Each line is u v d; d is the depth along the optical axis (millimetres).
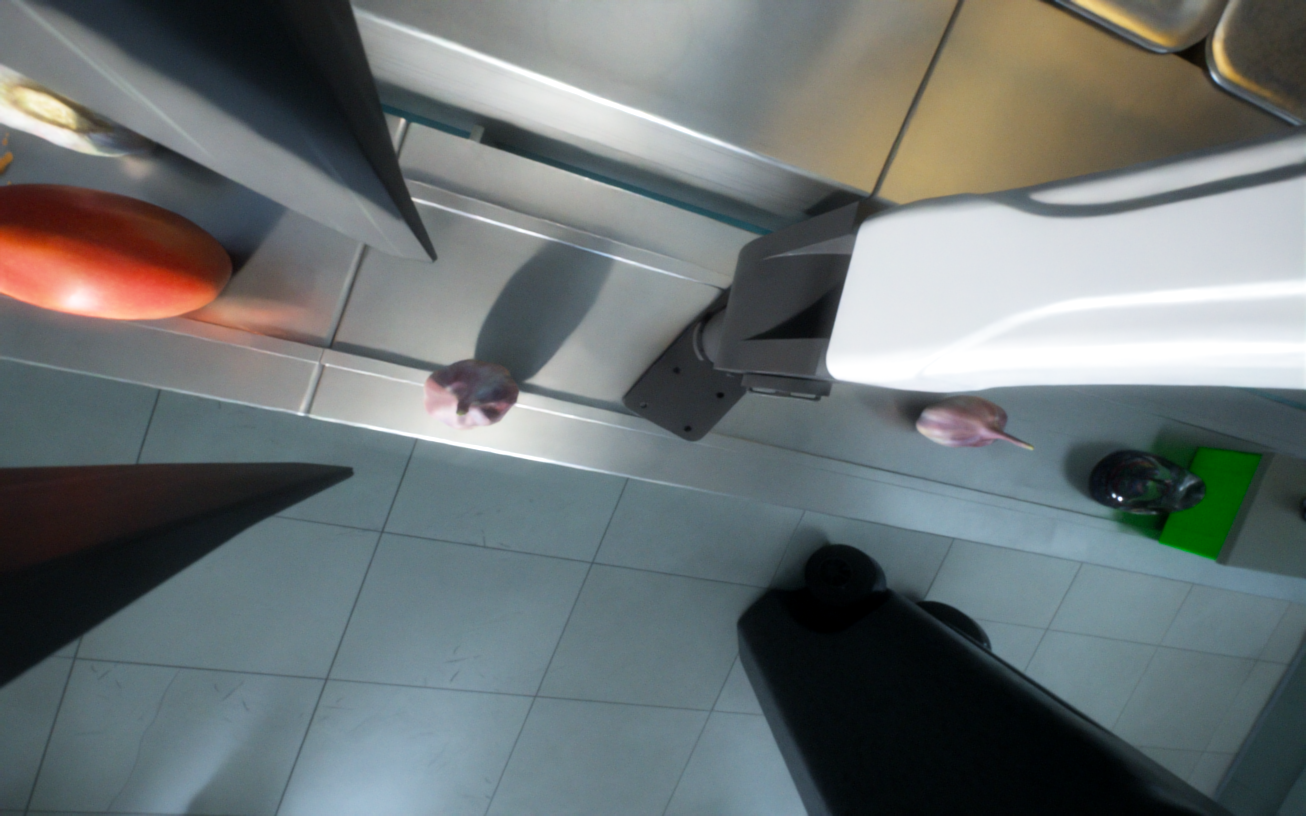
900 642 872
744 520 1229
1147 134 228
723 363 141
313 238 221
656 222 248
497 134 250
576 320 249
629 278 250
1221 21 219
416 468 1060
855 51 197
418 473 1063
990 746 646
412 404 242
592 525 1157
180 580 1013
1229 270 51
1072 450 322
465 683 1169
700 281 254
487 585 1136
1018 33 208
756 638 1152
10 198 144
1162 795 525
